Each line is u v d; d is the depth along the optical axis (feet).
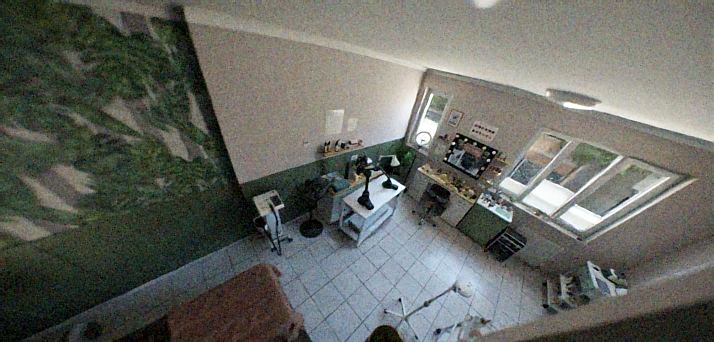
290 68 5.131
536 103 7.215
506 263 9.489
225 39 3.730
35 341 4.043
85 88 2.841
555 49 1.408
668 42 0.790
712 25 0.589
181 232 5.693
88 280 4.360
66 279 4.011
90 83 2.854
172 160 4.470
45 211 3.214
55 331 4.287
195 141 4.636
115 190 3.901
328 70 6.042
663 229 5.546
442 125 10.861
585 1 0.708
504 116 8.290
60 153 3.003
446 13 1.324
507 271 9.048
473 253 9.745
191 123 4.349
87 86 2.846
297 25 3.547
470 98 9.147
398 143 13.179
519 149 8.281
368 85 7.790
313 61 5.487
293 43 4.774
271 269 5.495
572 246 7.798
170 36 3.257
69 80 2.672
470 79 8.744
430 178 11.136
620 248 6.550
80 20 2.447
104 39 2.712
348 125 8.401
